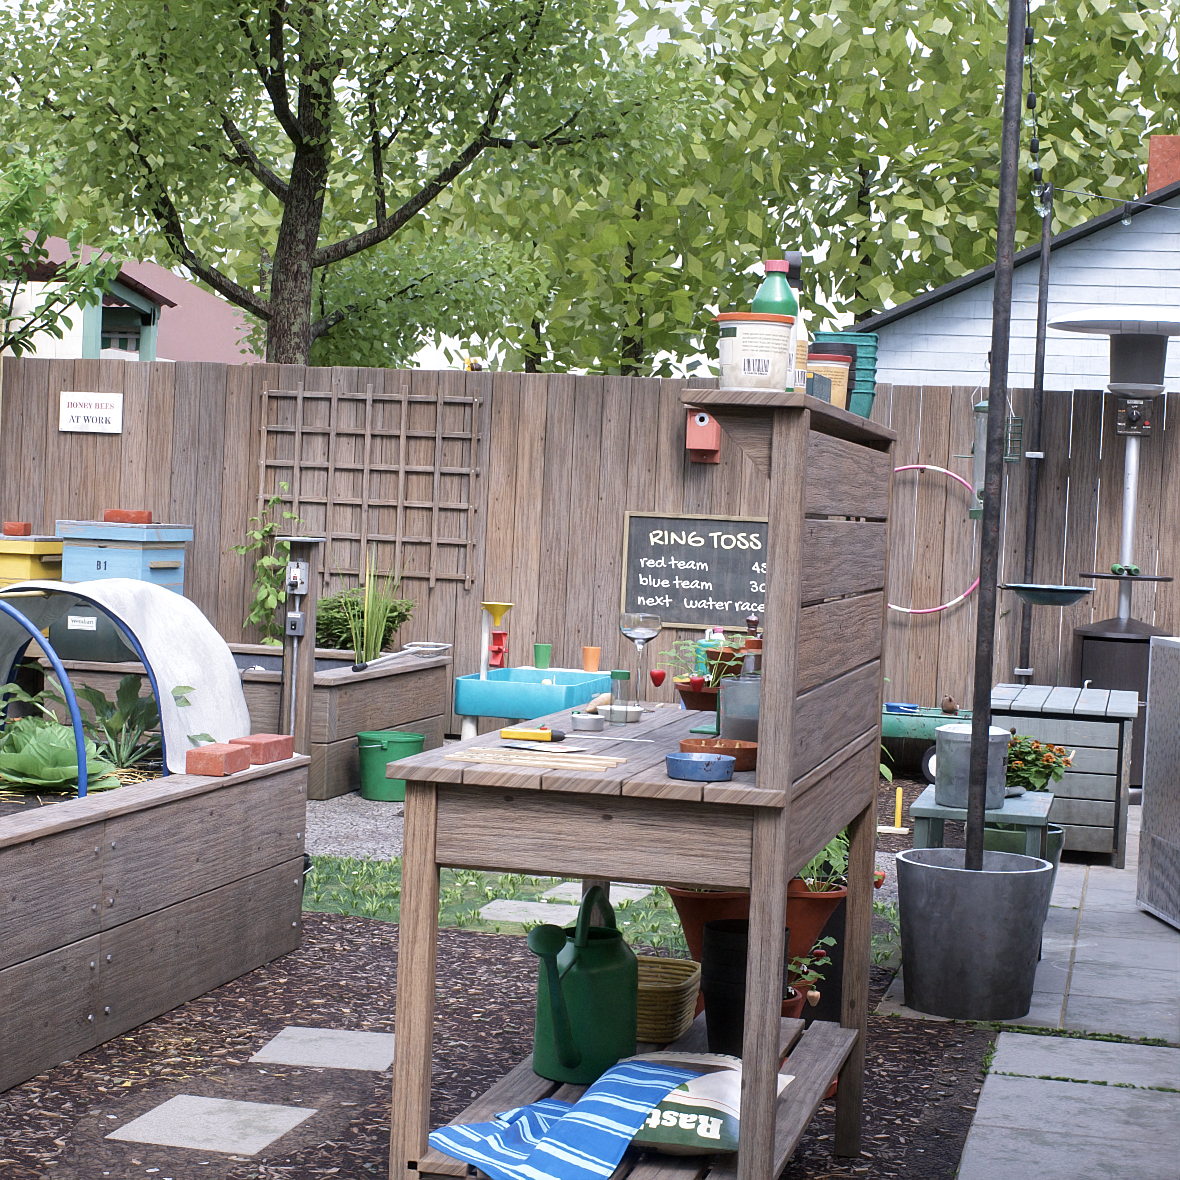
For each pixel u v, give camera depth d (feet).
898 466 35.766
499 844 10.678
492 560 37.306
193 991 17.488
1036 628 35.338
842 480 11.721
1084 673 33.162
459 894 22.560
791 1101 12.158
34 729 17.580
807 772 11.110
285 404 38.061
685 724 13.350
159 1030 16.486
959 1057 16.704
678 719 13.670
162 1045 16.045
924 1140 14.472
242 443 38.251
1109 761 26.530
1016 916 17.977
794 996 15.421
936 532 35.655
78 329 39.273
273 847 18.958
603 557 36.881
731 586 36.384
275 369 38.088
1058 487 35.213
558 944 11.587
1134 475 33.337
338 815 27.989
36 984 14.952
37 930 14.929
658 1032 13.314
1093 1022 18.165
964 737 19.209
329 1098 14.828
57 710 30.123
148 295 41.379
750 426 10.372
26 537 36.651
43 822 15.079
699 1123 10.798
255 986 18.083
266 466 38.163
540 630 37.148
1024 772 22.135
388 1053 16.077
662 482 36.631
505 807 10.667
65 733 17.505
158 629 19.288
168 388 38.532
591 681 29.702
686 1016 13.573
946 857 19.033
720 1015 12.969
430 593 37.561
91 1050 15.811
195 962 17.496
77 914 15.486
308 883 23.041
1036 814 19.094
